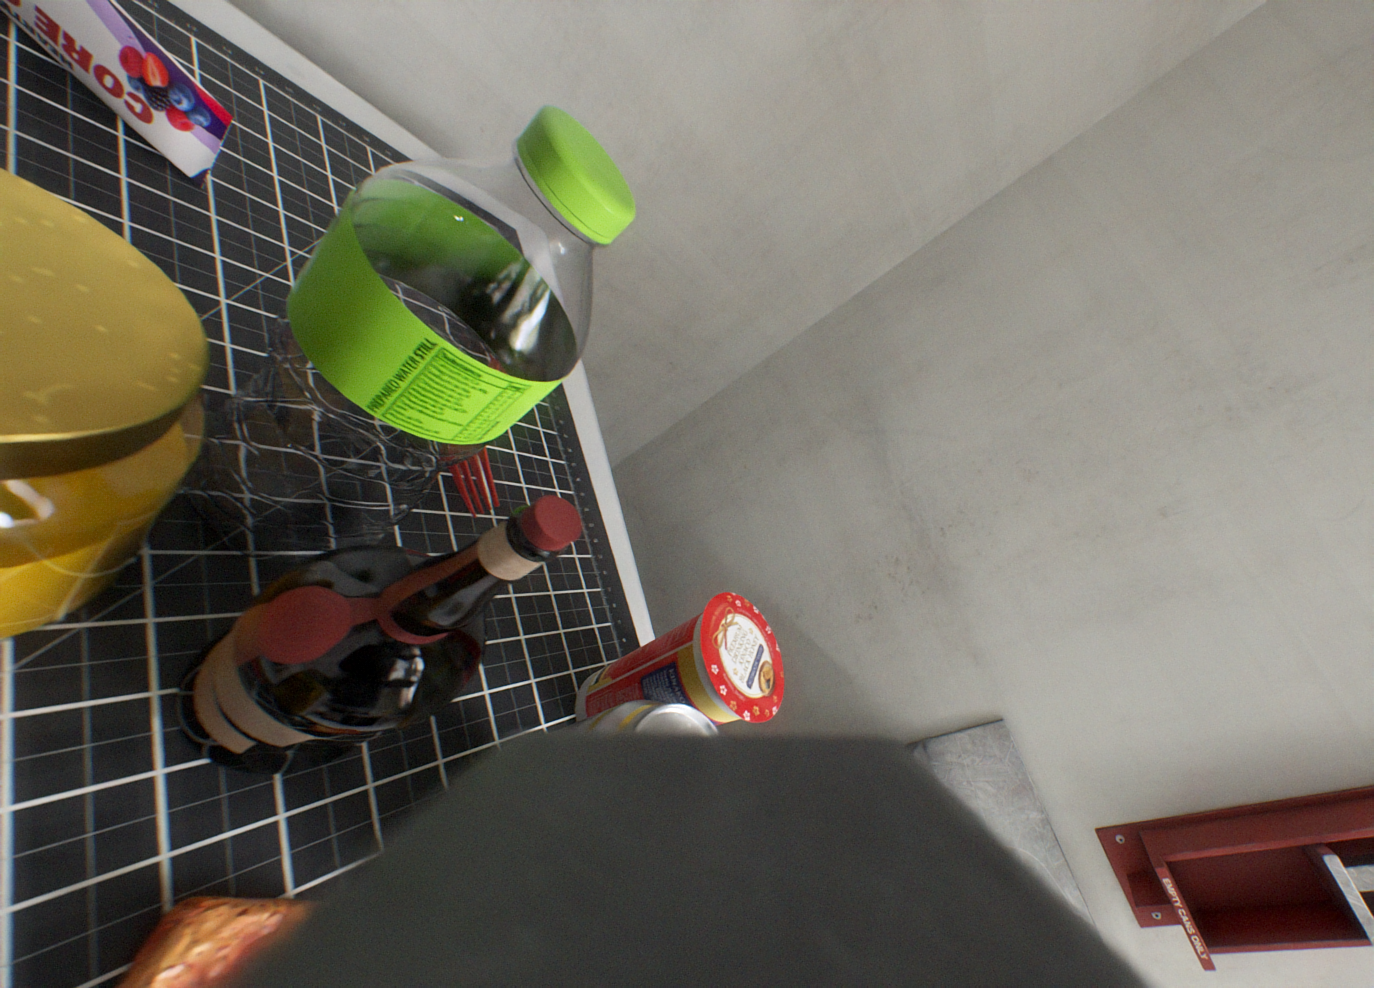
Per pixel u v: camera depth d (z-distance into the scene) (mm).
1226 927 546
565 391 392
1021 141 708
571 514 118
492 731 235
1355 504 556
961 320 792
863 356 872
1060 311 722
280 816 166
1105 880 638
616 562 359
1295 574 575
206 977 133
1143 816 624
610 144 535
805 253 765
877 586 822
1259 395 605
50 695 139
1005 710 712
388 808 191
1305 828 512
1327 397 575
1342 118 590
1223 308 629
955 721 744
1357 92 585
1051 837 657
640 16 447
